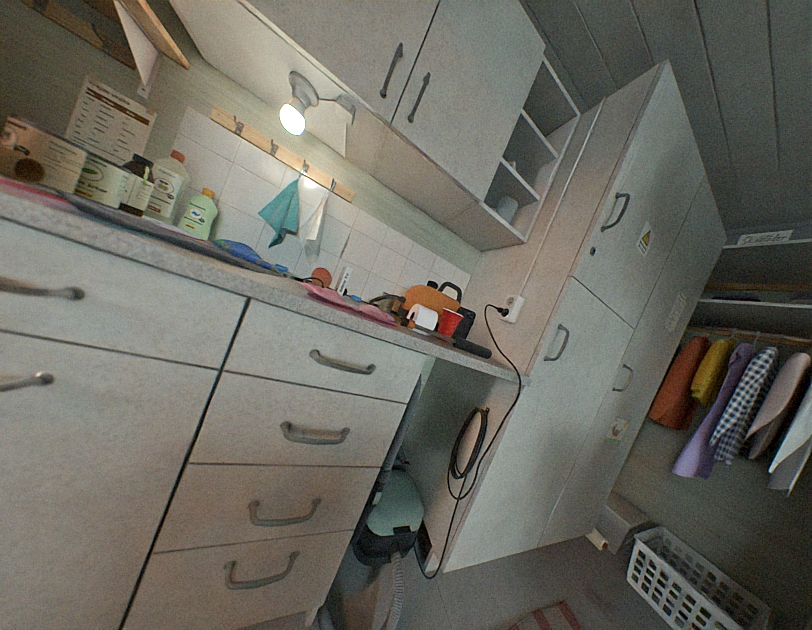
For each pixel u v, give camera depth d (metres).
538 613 0.819
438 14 0.606
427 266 1.111
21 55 0.543
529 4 0.814
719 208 1.248
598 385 0.925
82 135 0.603
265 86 0.668
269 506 0.445
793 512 1.089
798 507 1.083
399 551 0.713
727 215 1.268
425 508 0.913
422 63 0.614
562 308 0.715
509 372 0.641
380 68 0.575
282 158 0.782
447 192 0.815
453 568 0.757
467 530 0.746
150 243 0.290
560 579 1.000
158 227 0.495
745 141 0.934
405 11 0.573
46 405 0.292
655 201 0.818
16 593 0.317
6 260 0.256
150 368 0.328
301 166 0.809
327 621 0.575
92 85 0.593
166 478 0.364
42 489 0.307
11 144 0.356
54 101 0.576
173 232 0.523
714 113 0.891
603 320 0.836
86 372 0.301
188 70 0.660
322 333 0.420
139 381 0.326
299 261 0.873
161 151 0.670
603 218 0.708
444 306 0.867
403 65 0.596
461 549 0.754
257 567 0.461
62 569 0.333
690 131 0.820
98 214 0.301
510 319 0.827
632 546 1.443
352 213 0.918
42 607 0.332
